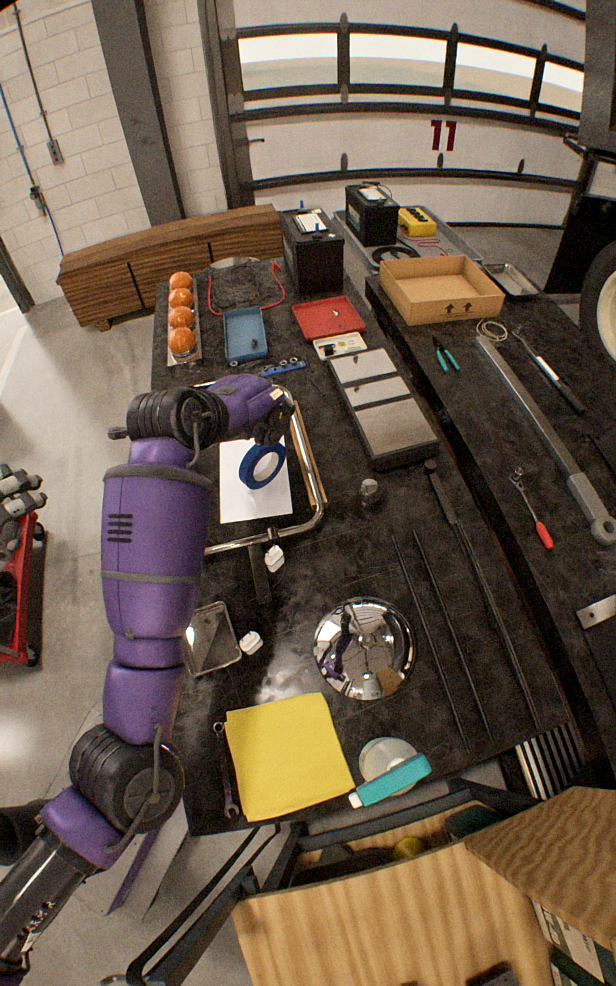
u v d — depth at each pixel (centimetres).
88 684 156.4
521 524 91.3
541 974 44.3
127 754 39.3
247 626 80.6
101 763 38.6
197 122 238.7
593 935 21.9
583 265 261.5
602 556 86.4
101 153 233.8
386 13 184.4
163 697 44.1
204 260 265.8
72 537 193.4
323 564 87.3
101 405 241.6
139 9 147.2
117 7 116.2
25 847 64.9
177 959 30.9
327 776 65.0
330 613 79.5
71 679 157.1
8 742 140.0
